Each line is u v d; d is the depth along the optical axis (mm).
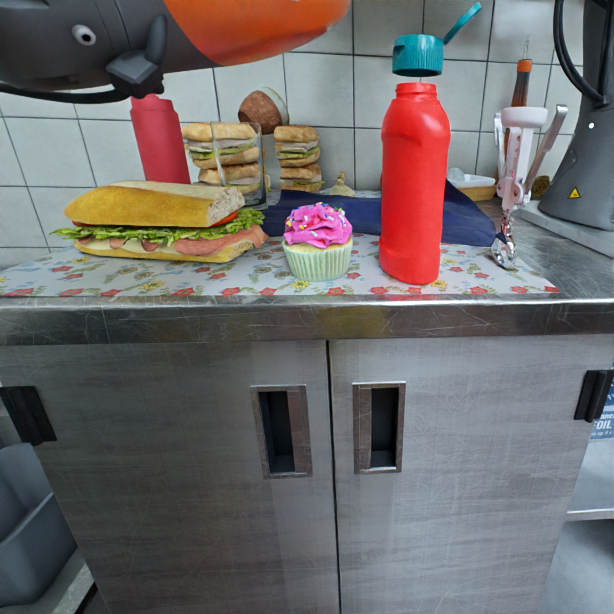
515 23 701
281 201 625
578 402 354
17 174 729
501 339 319
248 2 152
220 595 423
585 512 475
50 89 132
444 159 266
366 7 672
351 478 368
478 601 472
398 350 314
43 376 295
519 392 344
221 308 259
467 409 346
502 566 447
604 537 726
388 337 279
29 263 309
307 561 413
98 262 325
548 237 456
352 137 755
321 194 718
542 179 777
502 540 428
